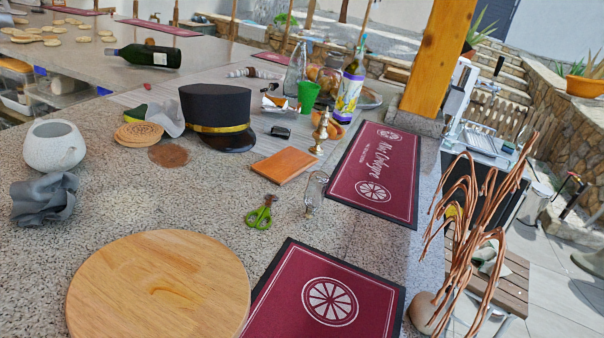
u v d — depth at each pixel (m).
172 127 0.876
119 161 0.726
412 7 8.086
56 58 1.294
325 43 4.346
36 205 0.526
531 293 1.902
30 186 0.504
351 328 0.461
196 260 0.498
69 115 0.872
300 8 8.204
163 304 0.423
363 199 0.761
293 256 0.563
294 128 1.068
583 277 2.139
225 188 0.708
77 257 0.482
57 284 0.432
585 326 1.767
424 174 0.945
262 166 0.795
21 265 0.442
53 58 1.290
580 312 1.848
